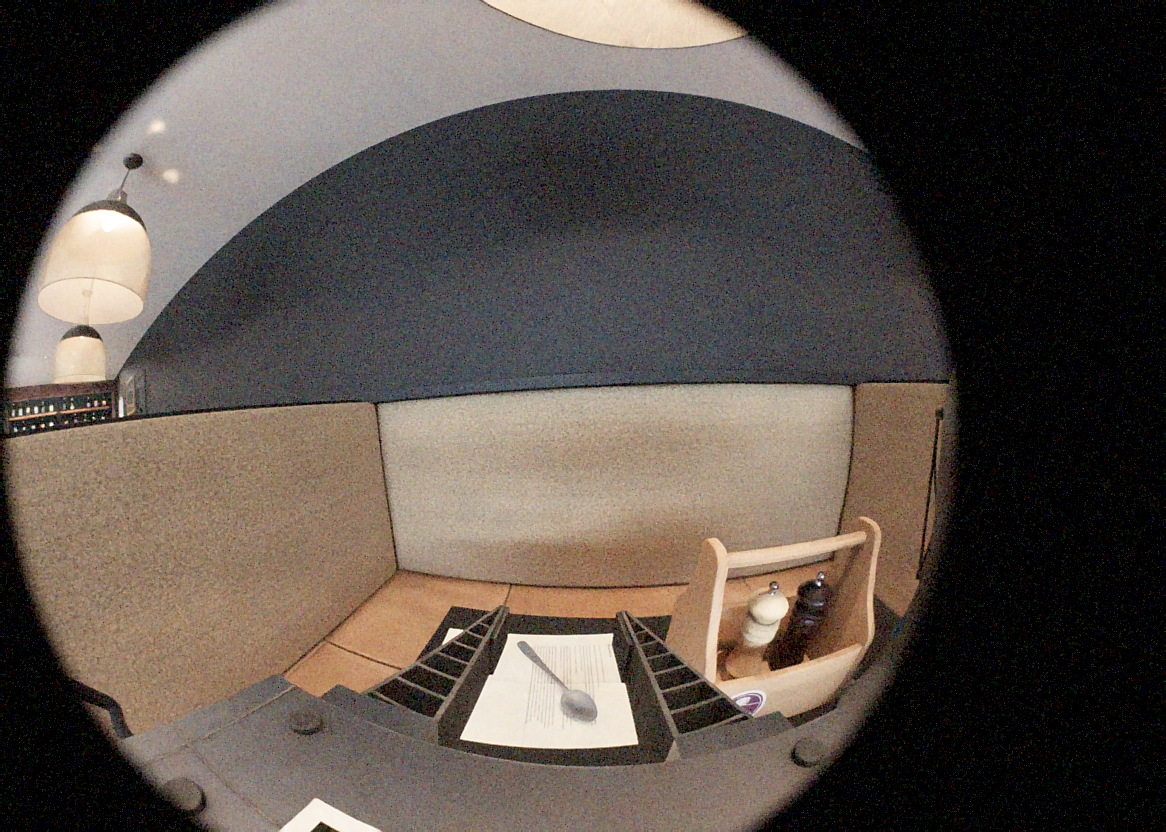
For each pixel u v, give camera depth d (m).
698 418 0.804
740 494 0.774
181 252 1.397
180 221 1.084
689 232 0.803
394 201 1.122
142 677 0.215
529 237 0.986
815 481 0.663
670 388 0.828
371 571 1.013
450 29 0.471
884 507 0.389
